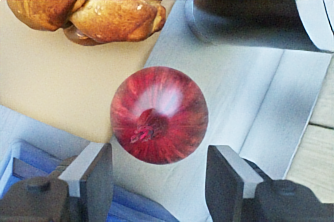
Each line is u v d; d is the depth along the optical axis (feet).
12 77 0.618
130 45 0.761
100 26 0.572
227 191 0.222
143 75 0.633
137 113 0.605
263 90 1.066
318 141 0.832
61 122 0.699
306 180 0.806
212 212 0.275
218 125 0.974
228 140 1.010
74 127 0.720
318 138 0.836
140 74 0.641
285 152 0.889
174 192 0.923
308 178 0.803
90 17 0.560
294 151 0.864
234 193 0.202
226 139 1.004
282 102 0.991
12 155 0.519
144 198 0.831
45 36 0.644
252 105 1.047
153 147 0.619
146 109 0.598
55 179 0.178
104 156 0.262
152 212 0.709
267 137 0.976
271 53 1.061
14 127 0.640
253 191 0.197
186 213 0.965
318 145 0.826
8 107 0.624
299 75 0.980
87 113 0.732
